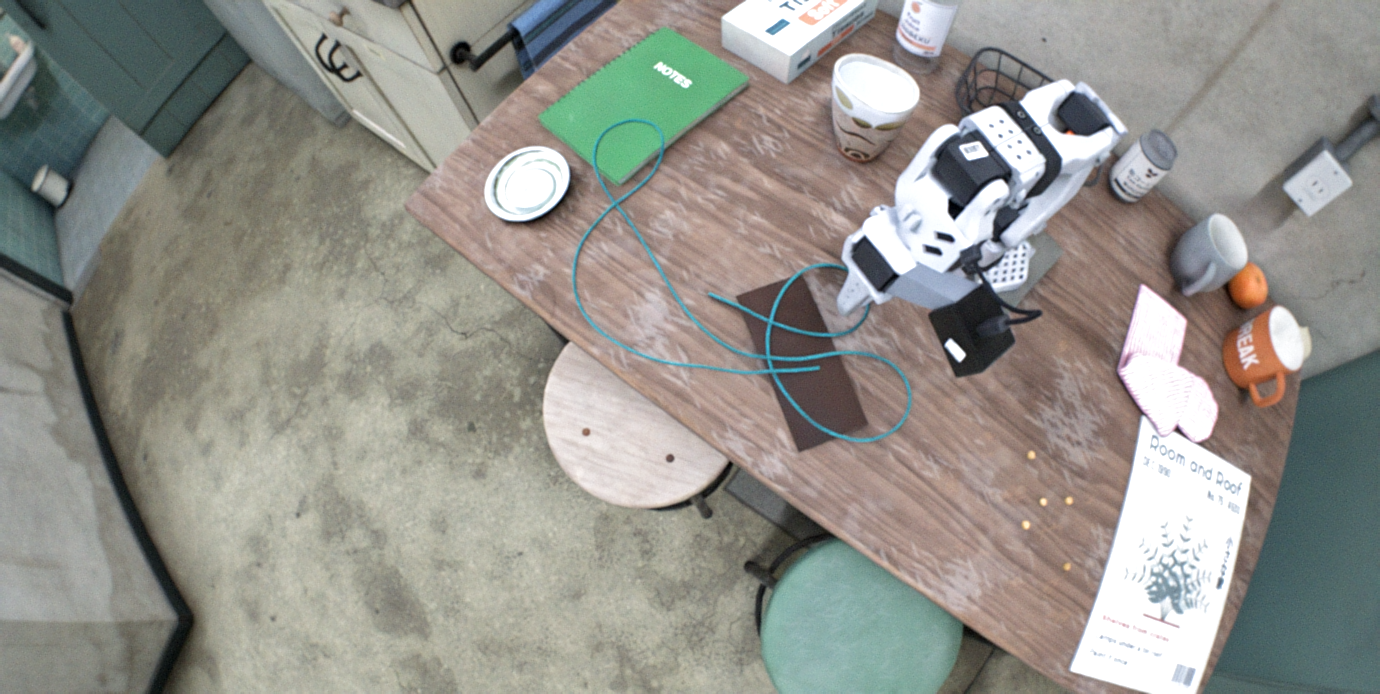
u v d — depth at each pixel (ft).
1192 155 1.653
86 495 3.360
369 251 4.668
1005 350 0.974
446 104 2.625
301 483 4.055
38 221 5.033
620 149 1.945
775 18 1.962
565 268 1.858
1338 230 1.219
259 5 3.402
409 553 3.866
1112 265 1.773
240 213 4.985
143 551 3.657
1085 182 1.663
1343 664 0.832
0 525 1.968
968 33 2.044
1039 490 1.563
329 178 4.986
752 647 3.589
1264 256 1.650
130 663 2.938
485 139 2.050
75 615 2.290
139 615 3.031
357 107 4.447
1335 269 1.329
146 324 4.675
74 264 5.183
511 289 1.850
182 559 3.854
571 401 2.675
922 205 1.013
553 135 2.031
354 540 3.903
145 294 4.808
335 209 4.853
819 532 3.802
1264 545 1.627
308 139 5.204
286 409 4.258
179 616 3.491
